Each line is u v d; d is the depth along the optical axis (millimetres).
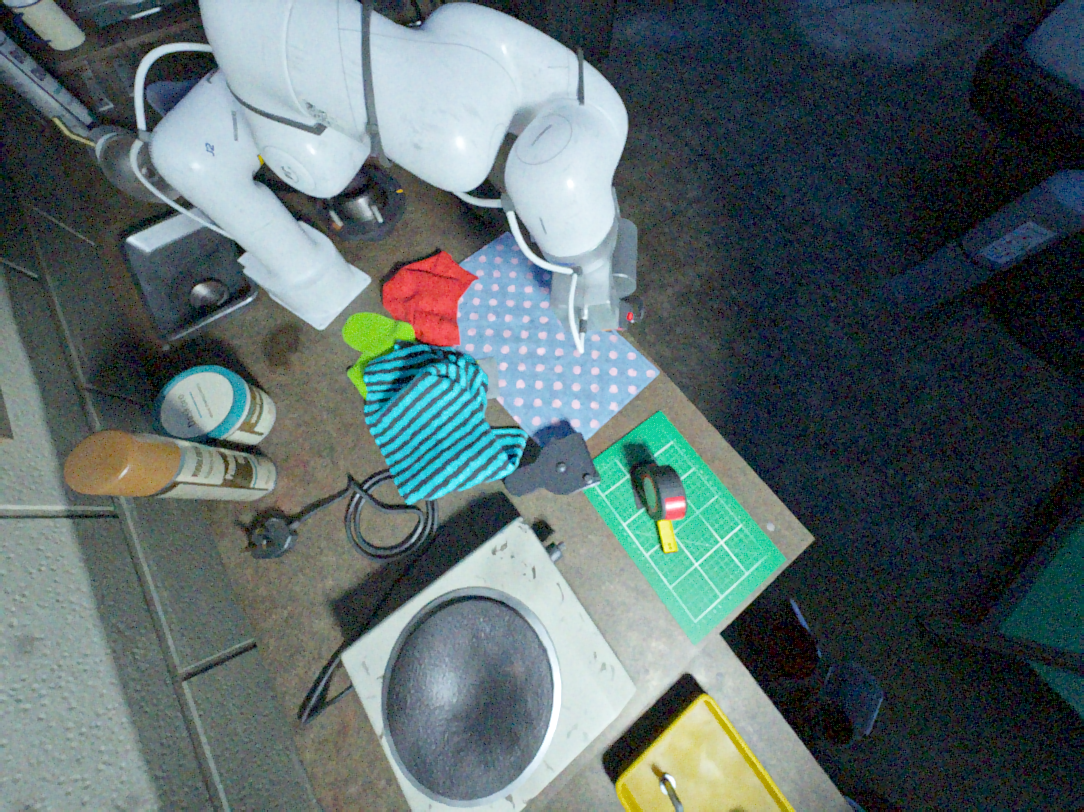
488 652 397
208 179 393
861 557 1330
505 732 374
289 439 547
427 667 391
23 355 424
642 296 1697
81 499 385
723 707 524
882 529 1363
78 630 319
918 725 1164
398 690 384
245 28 218
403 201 632
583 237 295
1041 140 1268
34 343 445
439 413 528
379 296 634
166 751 322
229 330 607
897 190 1943
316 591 479
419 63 229
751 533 508
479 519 512
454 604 412
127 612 360
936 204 1913
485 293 634
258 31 219
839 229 1847
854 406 1527
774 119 2119
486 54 242
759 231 1836
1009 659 1228
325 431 552
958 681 1205
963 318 1679
